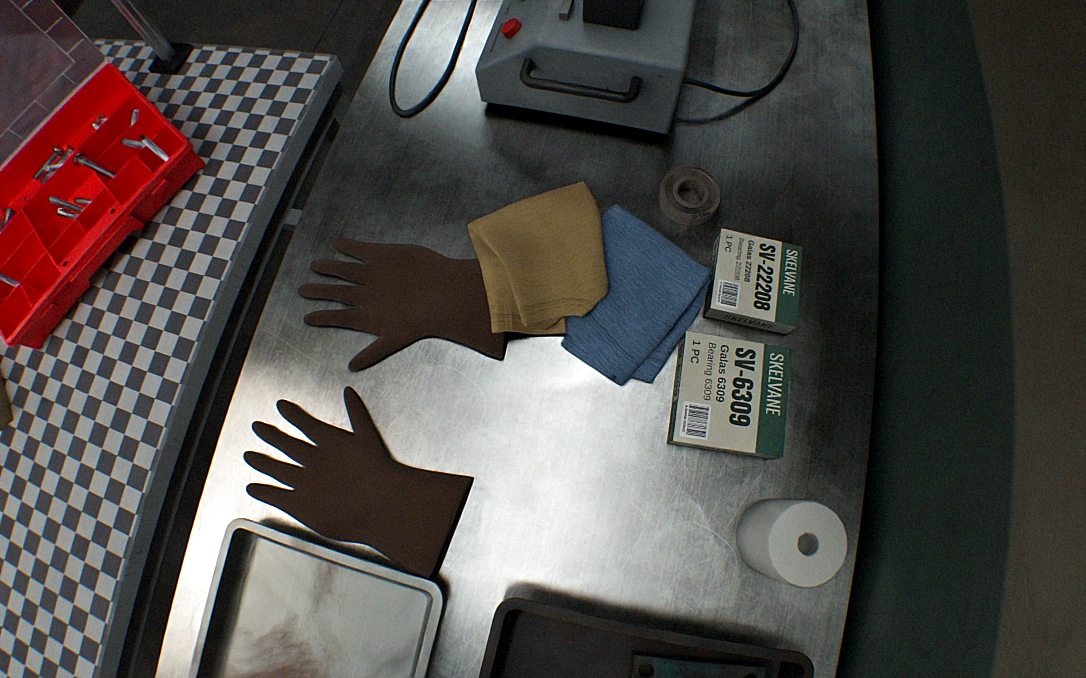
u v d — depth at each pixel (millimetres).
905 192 577
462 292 571
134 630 558
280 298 599
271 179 675
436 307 572
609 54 535
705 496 524
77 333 616
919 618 387
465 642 487
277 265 1545
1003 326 375
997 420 361
